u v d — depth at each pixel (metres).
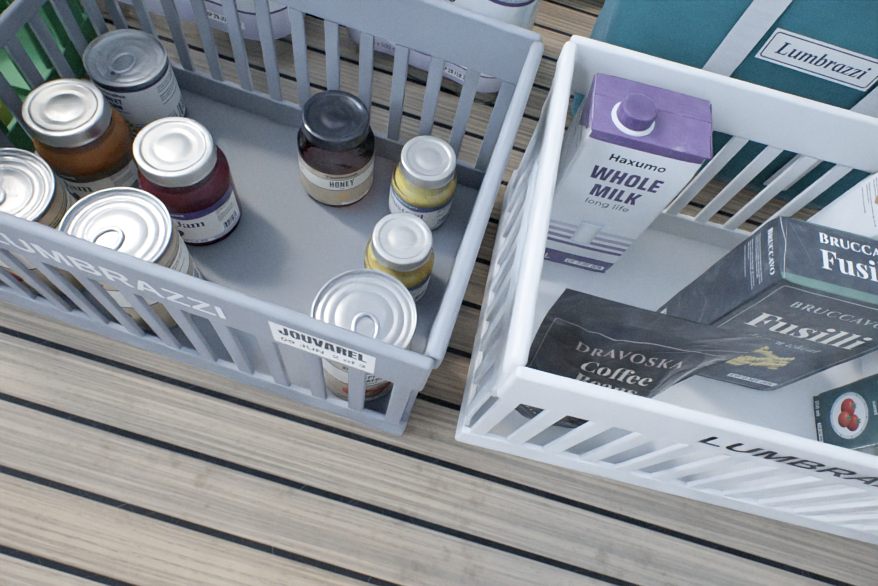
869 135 0.454
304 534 0.460
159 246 0.421
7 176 0.427
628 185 0.458
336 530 0.464
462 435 0.481
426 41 0.461
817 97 0.529
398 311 0.426
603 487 0.508
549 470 0.508
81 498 0.448
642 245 0.611
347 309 0.421
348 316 0.419
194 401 0.490
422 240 0.479
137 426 0.475
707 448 0.361
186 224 0.499
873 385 0.495
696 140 0.422
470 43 0.450
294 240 0.556
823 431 0.540
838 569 0.508
